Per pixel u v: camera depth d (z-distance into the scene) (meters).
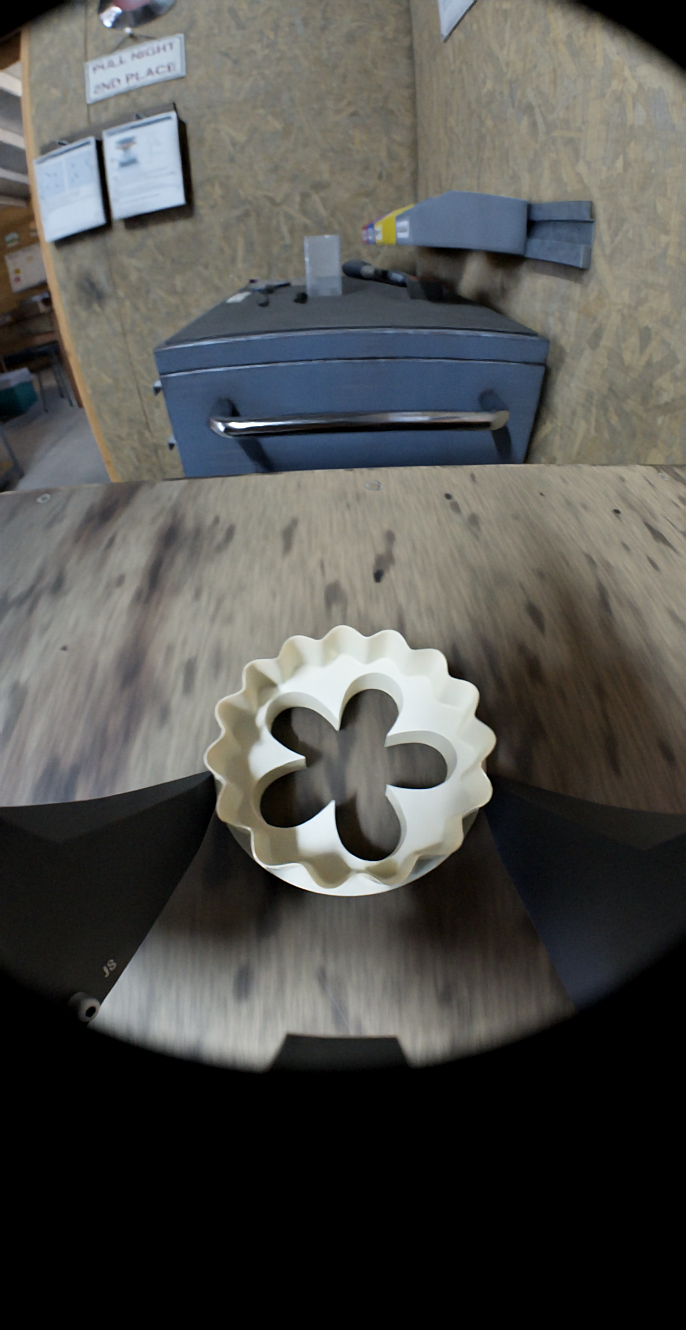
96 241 0.875
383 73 0.608
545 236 0.357
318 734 0.103
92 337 1.067
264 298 0.502
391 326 0.377
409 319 0.400
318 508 0.186
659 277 0.211
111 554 0.166
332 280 0.791
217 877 0.069
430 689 0.100
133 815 0.052
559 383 0.401
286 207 0.867
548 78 0.224
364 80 0.624
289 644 0.101
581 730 0.093
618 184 0.214
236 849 0.076
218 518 0.183
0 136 1.585
